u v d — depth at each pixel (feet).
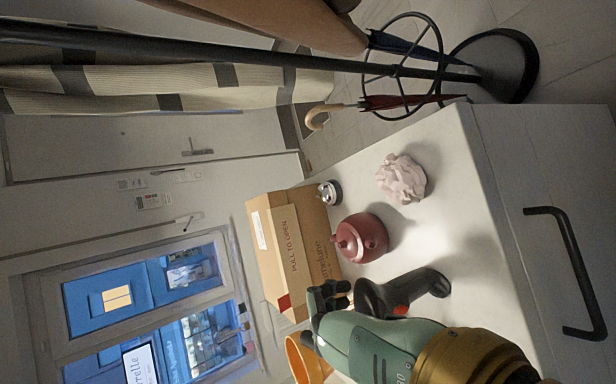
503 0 3.041
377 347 0.440
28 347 4.729
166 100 1.921
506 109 1.177
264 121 7.887
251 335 6.584
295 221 1.756
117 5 5.680
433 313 1.224
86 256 5.154
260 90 2.097
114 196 5.580
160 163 6.239
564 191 1.325
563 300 1.064
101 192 5.483
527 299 0.918
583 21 2.522
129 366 5.266
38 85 1.560
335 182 1.713
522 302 0.898
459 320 1.107
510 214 0.992
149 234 5.752
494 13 3.145
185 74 1.790
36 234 4.868
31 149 5.149
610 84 2.446
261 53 1.706
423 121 1.083
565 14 2.619
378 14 4.658
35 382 4.720
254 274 6.703
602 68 2.471
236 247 6.497
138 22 6.230
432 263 1.176
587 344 1.090
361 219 1.373
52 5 5.327
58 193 5.141
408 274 1.134
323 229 1.886
